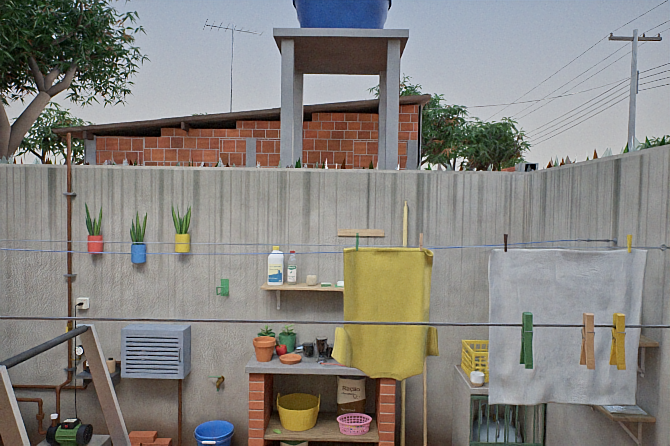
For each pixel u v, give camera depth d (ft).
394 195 11.364
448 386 11.514
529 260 6.305
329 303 11.483
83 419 11.681
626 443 7.191
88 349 5.081
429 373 11.510
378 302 6.338
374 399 11.553
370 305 6.342
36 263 11.556
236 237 11.458
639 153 7.076
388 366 6.368
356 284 6.379
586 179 8.519
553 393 6.360
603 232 7.930
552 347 6.338
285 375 11.565
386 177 11.351
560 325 2.049
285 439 10.252
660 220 6.507
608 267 6.288
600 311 6.314
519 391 6.368
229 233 11.457
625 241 7.307
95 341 5.077
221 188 11.420
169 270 11.513
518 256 6.303
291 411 10.412
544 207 10.285
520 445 9.940
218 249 11.476
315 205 11.401
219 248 11.474
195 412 11.632
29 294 11.586
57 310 11.591
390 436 10.182
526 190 11.312
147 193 11.452
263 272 11.480
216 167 11.452
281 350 10.711
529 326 2.038
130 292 11.547
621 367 2.020
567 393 6.357
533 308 6.319
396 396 11.543
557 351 6.348
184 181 11.427
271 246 11.454
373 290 6.330
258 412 10.206
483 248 11.378
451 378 11.506
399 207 11.372
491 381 6.366
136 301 11.553
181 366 11.048
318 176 11.374
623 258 6.279
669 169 6.344
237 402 11.607
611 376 6.339
